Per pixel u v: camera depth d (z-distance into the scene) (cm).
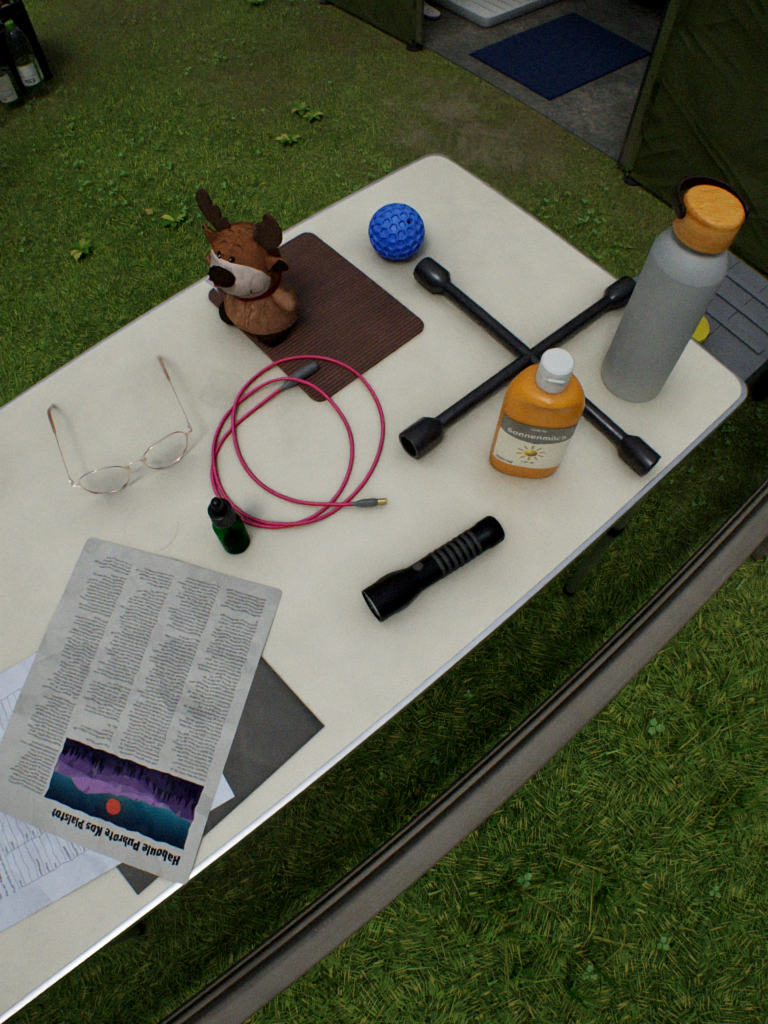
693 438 71.5
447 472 70.2
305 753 58.3
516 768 49.4
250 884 115.8
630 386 71.4
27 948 50.8
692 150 169.9
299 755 58.3
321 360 76.3
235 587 65.0
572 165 198.6
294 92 218.6
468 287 81.3
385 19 230.1
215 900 114.4
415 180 90.4
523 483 69.5
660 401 73.7
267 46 234.1
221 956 110.2
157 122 213.7
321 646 62.5
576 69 223.0
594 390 74.4
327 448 71.7
